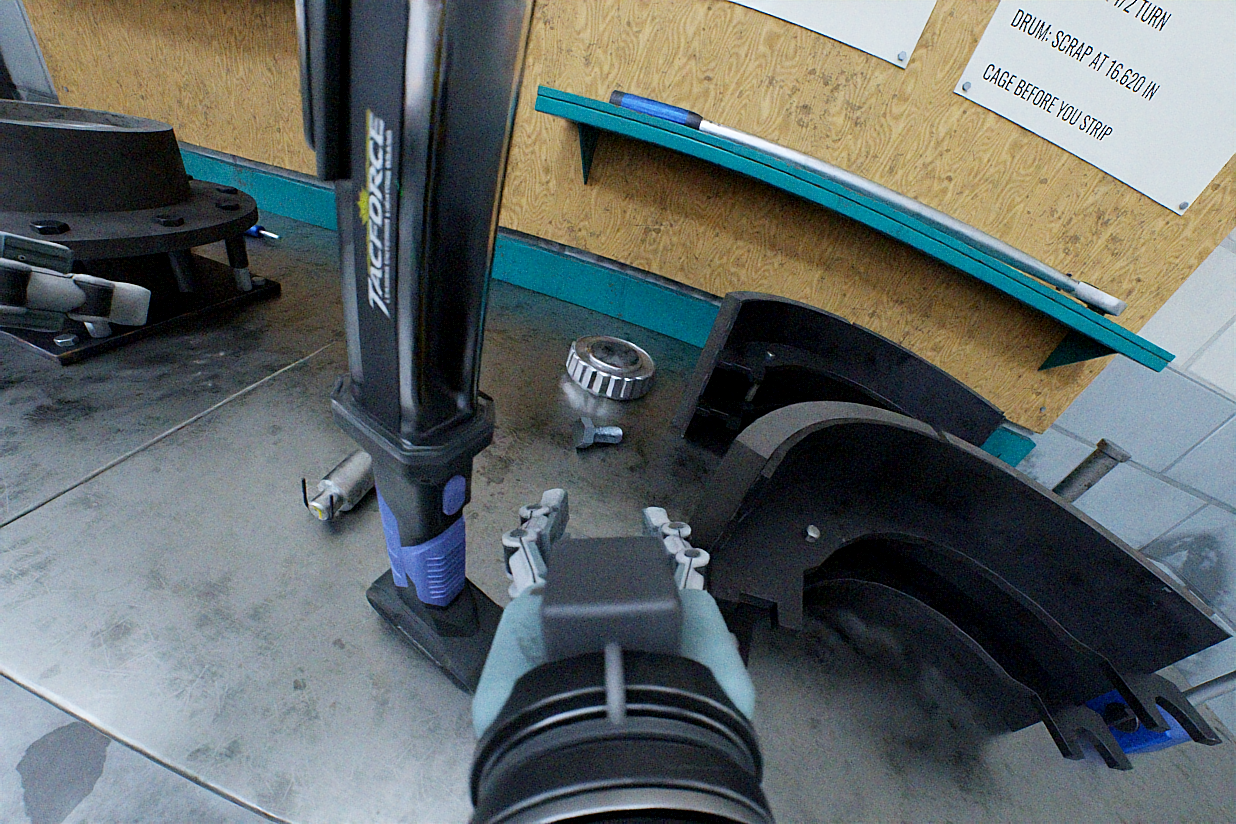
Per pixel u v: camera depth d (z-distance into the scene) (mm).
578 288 728
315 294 527
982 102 464
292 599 226
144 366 328
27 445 232
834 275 639
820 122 526
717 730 76
